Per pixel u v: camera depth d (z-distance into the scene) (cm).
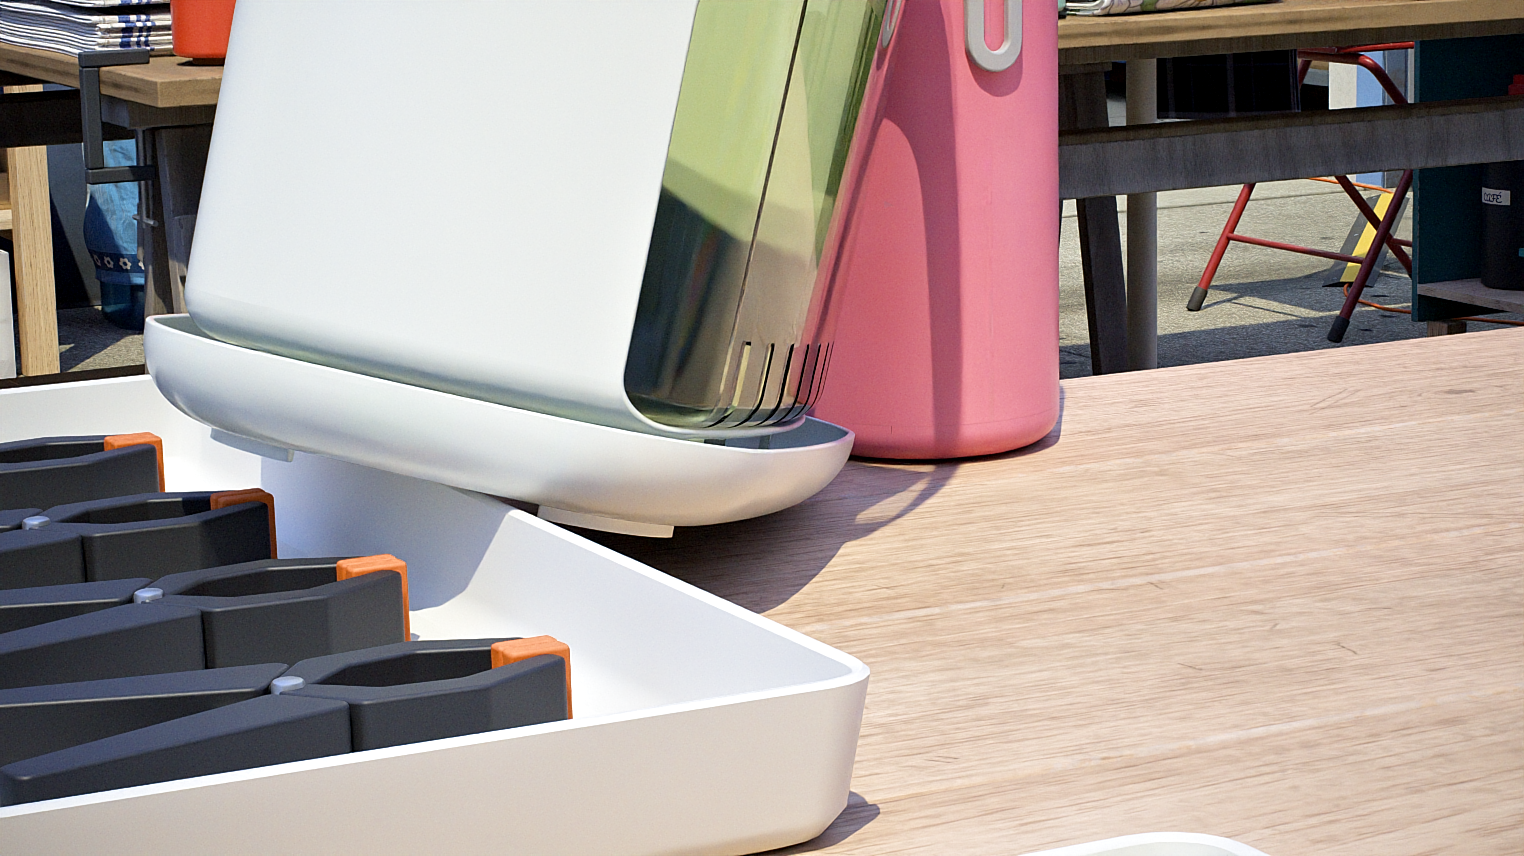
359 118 70.7
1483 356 104.0
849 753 57.6
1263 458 89.6
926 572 77.7
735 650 61.8
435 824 54.1
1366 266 559.7
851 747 57.6
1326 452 90.2
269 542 76.6
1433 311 540.0
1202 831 58.4
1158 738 64.1
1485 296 523.9
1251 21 277.7
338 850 53.5
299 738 59.2
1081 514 83.4
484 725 60.9
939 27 87.2
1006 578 77.0
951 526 82.4
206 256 72.4
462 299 70.3
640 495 70.4
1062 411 96.7
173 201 250.6
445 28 70.2
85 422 87.3
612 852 55.8
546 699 62.1
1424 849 57.2
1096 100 401.2
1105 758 63.0
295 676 61.8
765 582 77.1
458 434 69.9
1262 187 759.4
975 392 89.1
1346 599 74.3
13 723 60.6
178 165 250.8
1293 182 767.1
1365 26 282.8
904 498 85.7
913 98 87.5
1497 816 58.9
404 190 70.5
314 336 71.2
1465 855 56.8
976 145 88.0
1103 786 61.1
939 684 68.2
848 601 75.2
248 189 71.8
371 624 68.8
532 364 70.3
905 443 89.3
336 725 59.7
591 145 70.0
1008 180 88.6
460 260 70.3
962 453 89.6
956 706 66.6
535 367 70.3
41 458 84.3
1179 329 575.5
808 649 59.5
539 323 70.2
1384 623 72.2
